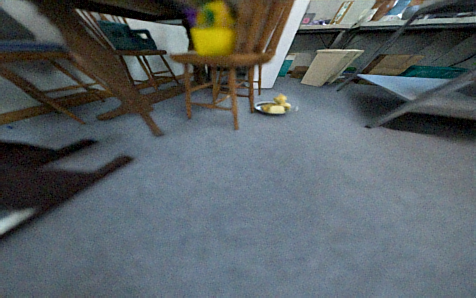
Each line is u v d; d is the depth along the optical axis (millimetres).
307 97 1239
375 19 1266
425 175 482
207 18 333
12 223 311
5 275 264
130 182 447
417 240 318
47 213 358
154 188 429
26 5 673
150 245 306
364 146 623
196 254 293
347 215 364
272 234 326
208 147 607
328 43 1835
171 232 328
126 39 838
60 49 592
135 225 340
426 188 437
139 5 656
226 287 253
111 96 1202
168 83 1670
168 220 350
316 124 800
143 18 848
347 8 1459
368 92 1400
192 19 368
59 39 811
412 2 1331
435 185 447
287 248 303
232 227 338
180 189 427
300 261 285
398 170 501
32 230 329
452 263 284
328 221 351
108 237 318
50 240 312
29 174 292
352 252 298
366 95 1308
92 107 993
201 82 1151
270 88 1505
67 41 410
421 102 562
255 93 1334
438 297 245
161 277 263
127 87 599
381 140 665
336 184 447
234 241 313
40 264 278
